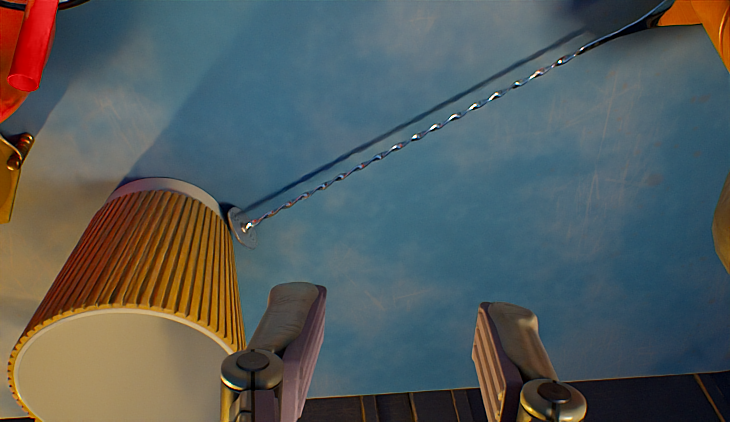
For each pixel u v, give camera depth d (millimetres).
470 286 446
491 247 426
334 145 368
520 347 143
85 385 339
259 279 423
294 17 322
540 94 362
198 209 356
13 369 289
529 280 448
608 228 426
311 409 1177
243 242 370
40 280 405
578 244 432
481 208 406
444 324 466
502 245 426
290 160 371
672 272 457
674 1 316
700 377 1195
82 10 310
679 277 461
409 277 435
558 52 348
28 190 366
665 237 436
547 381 131
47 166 358
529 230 421
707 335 503
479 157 383
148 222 328
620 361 511
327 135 364
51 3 199
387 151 357
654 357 513
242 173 373
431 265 430
